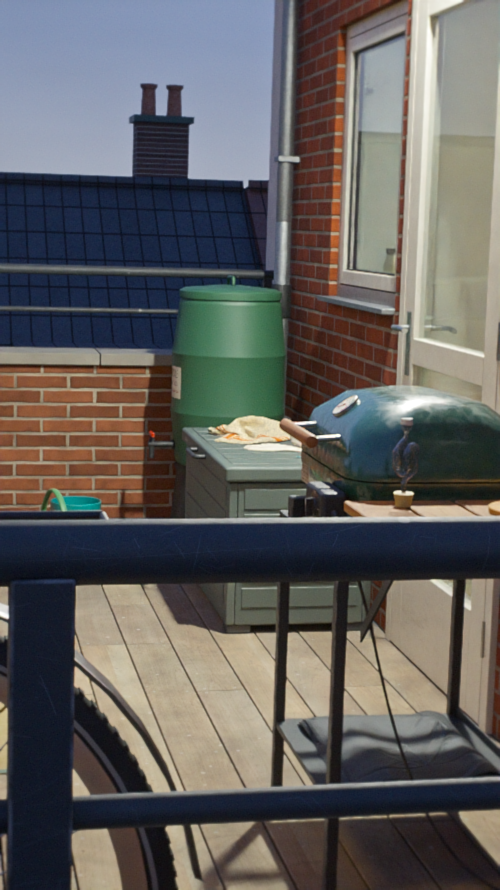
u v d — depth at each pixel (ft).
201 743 12.651
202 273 21.277
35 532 2.978
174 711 13.462
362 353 17.261
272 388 19.602
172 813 3.129
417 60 15.023
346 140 18.297
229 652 15.379
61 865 3.066
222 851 10.477
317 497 9.476
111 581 3.021
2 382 20.453
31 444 20.655
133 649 15.384
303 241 20.174
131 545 3.000
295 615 16.160
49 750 3.025
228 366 19.274
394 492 9.081
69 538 2.982
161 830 4.898
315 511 9.492
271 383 19.572
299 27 20.431
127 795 3.137
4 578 2.965
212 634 16.048
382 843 10.696
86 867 10.148
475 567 3.152
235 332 19.250
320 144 19.252
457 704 11.374
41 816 3.042
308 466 10.411
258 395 19.448
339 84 18.442
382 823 11.056
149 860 4.884
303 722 10.941
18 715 3.002
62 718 3.021
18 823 3.035
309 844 10.637
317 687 14.298
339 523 3.115
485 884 9.265
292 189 20.542
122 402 20.816
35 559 2.960
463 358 13.654
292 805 3.180
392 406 9.601
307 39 19.969
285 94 20.287
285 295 20.655
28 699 3.001
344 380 18.051
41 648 2.991
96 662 14.890
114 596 17.544
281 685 11.075
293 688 14.242
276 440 17.536
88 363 20.562
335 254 18.747
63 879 3.071
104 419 20.802
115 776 4.819
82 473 20.853
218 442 17.419
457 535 3.141
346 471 9.462
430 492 9.408
